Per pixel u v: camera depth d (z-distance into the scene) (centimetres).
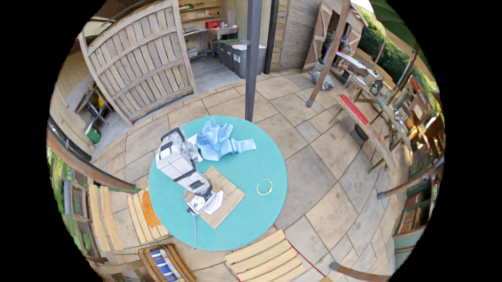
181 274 43.7
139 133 139.5
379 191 94.2
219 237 30.9
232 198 37.5
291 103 174.9
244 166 44.9
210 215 34.0
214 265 66.4
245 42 52.6
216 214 34.3
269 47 170.4
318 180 111.9
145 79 112.2
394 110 79.8
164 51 102.2
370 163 119.8
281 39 166.3
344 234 75.4
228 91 186.6
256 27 45.5
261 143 50.5
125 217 74.8
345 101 117.2
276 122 152.6
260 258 43.2
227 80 206.3
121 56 64.1
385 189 93.3
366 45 269.2
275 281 33.5
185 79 154.3
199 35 246.2
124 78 89.8
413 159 91.1
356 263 45.4
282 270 37.8
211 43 246.3
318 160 124.6
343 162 122.5
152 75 115.1
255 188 40.6
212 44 264.5
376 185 100.1
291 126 149.9
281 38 164.3
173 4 52.9
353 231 74.3
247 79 78.4
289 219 92.1
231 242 30.2
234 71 223.6
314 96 150.3
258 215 35.5
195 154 45.3
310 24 143.7
